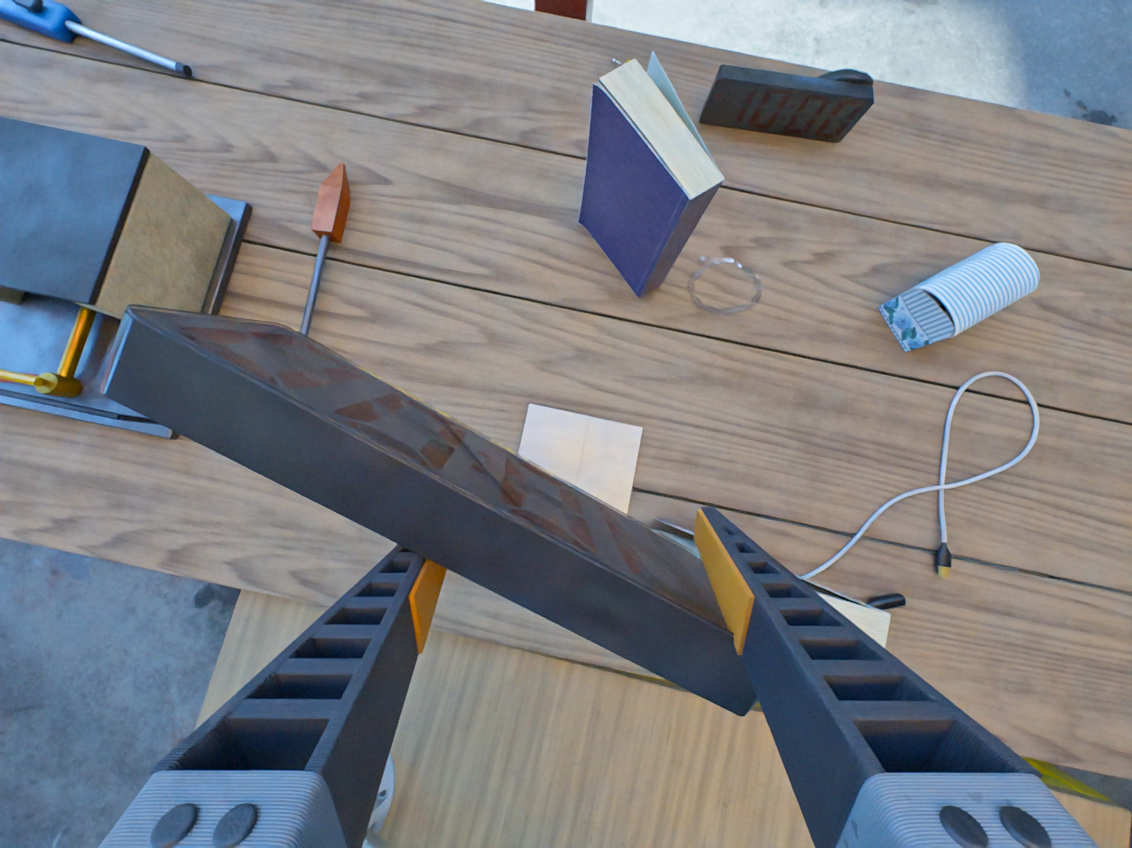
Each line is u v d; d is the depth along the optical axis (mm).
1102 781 1235
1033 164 510
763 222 495
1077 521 458
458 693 501
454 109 506
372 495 92
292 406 87
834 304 484
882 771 59
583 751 495
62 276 354
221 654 502
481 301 478
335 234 469
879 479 460
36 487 445
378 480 91
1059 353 481
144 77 505
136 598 1253
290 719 67
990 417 471
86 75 504
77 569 1260
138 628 1243
